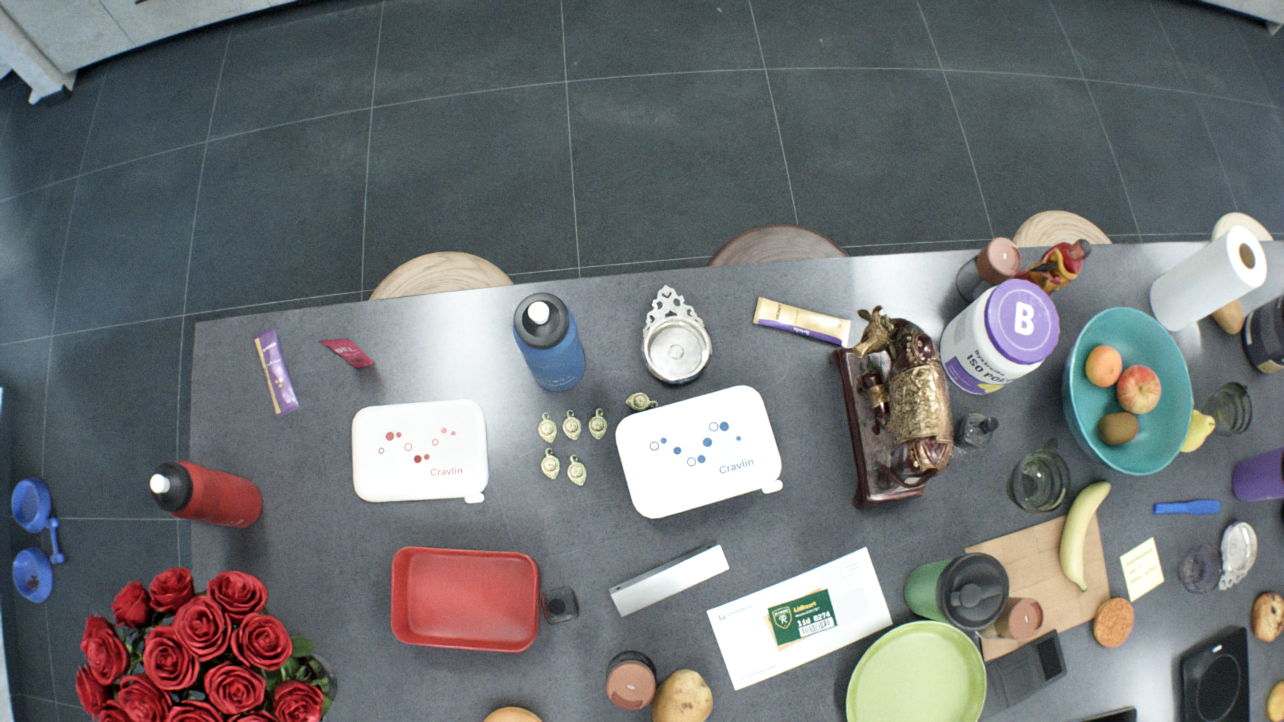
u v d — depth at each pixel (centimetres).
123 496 190.4
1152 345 99.5
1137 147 220.7
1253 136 225.1
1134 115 224.4
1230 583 92.8
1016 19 233.9
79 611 180.4
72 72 230.0
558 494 101.1
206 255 210.1
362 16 232.8
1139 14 238.7
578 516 100.3
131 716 56.0
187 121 223.6
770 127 219.3
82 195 217.5
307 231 211.5
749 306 107.8
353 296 206.0
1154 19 238.5
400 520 100.1
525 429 103.4
